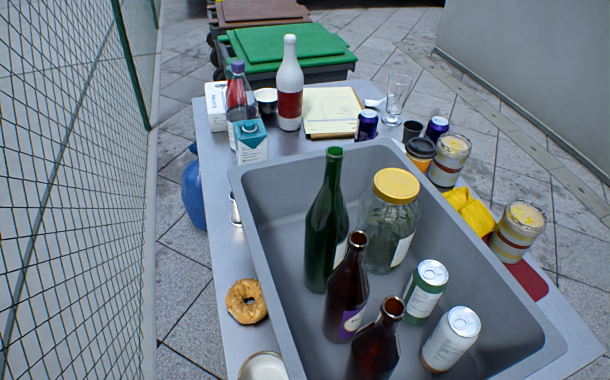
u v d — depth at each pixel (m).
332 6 5.137
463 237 0.600
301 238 0.773
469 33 3.316
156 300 1.560
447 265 0.645
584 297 1.610
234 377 0.558
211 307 1.547
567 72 2.414
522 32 2.718
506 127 2.767
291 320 0.631
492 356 0.557
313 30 1.655
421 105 2.970
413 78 3.363
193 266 1.705
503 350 0.534
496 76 3.106
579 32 2.245
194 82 3.158
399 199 0.583
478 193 2.164
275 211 0.789
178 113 2.752
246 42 1.513
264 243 0.759
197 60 3.525
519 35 2.755
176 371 1.332
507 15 2.825
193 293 1.595
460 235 0.606
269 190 0.749
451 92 3.178
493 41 3.044
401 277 0.706
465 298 0.608
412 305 0.577
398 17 4.863
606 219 2.018
